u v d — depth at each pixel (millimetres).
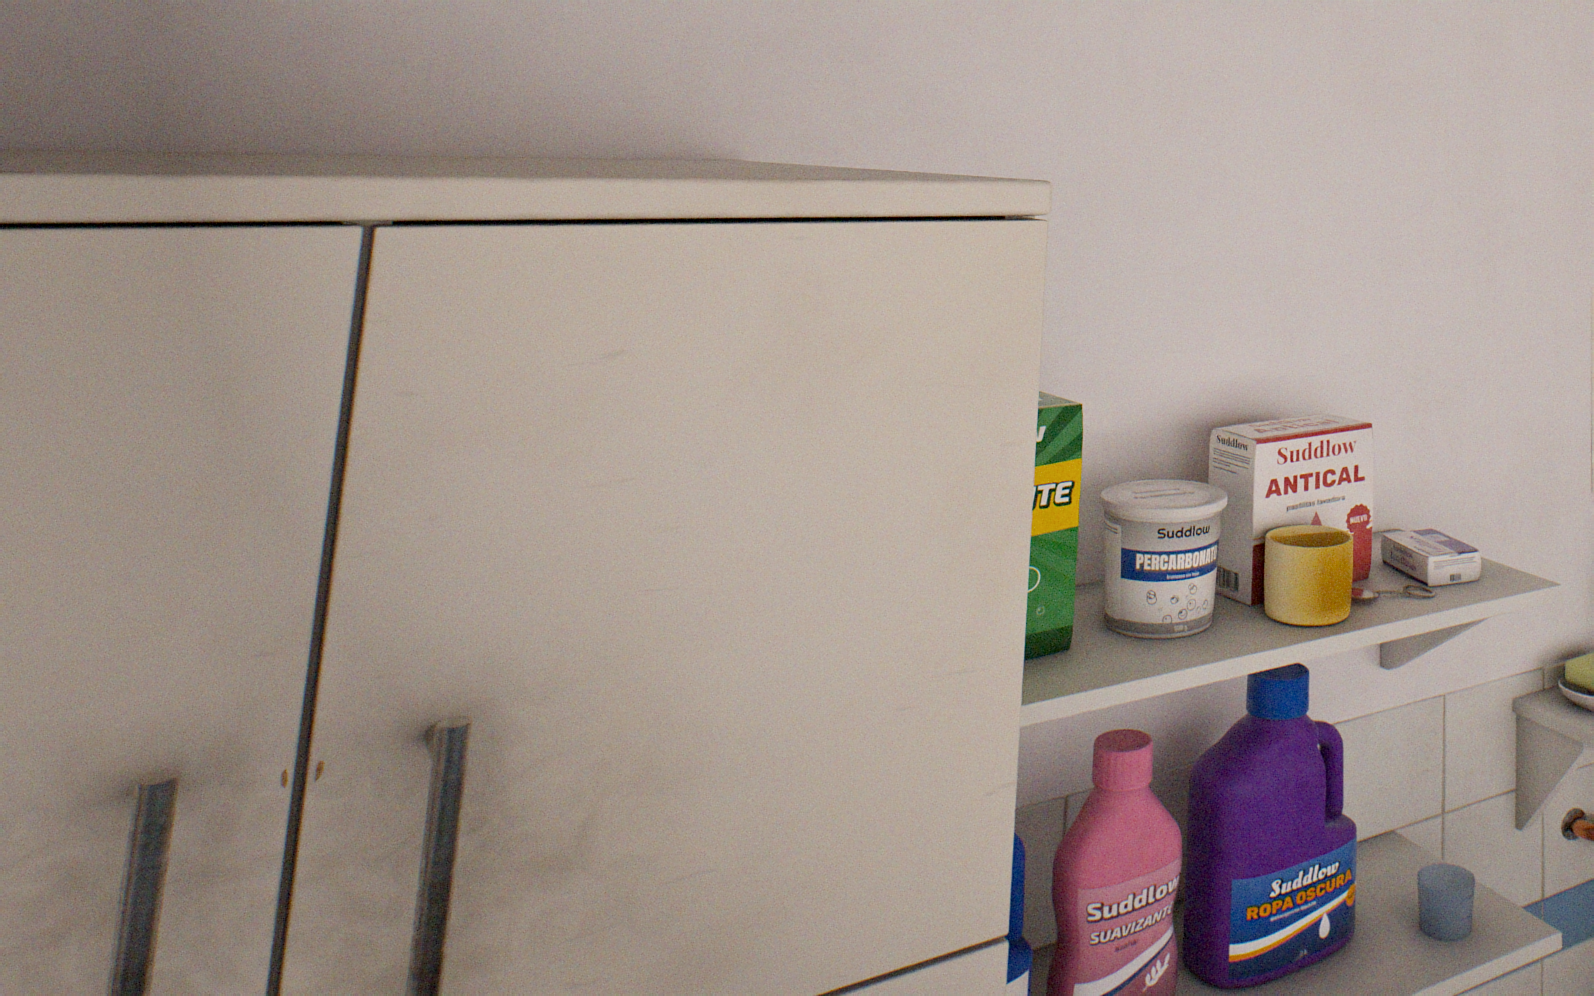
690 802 617
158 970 511
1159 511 1195
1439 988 1230
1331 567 1235
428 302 581
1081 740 1320
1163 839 1174
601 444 612
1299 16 1556
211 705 528
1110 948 1134
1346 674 1500
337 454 574
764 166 959
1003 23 1352
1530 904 1610
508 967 573
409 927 555
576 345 611
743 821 629
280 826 536
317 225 568
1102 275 1384
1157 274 1419
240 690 533
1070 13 1394
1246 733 1285
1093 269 1379
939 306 706
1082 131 1388
